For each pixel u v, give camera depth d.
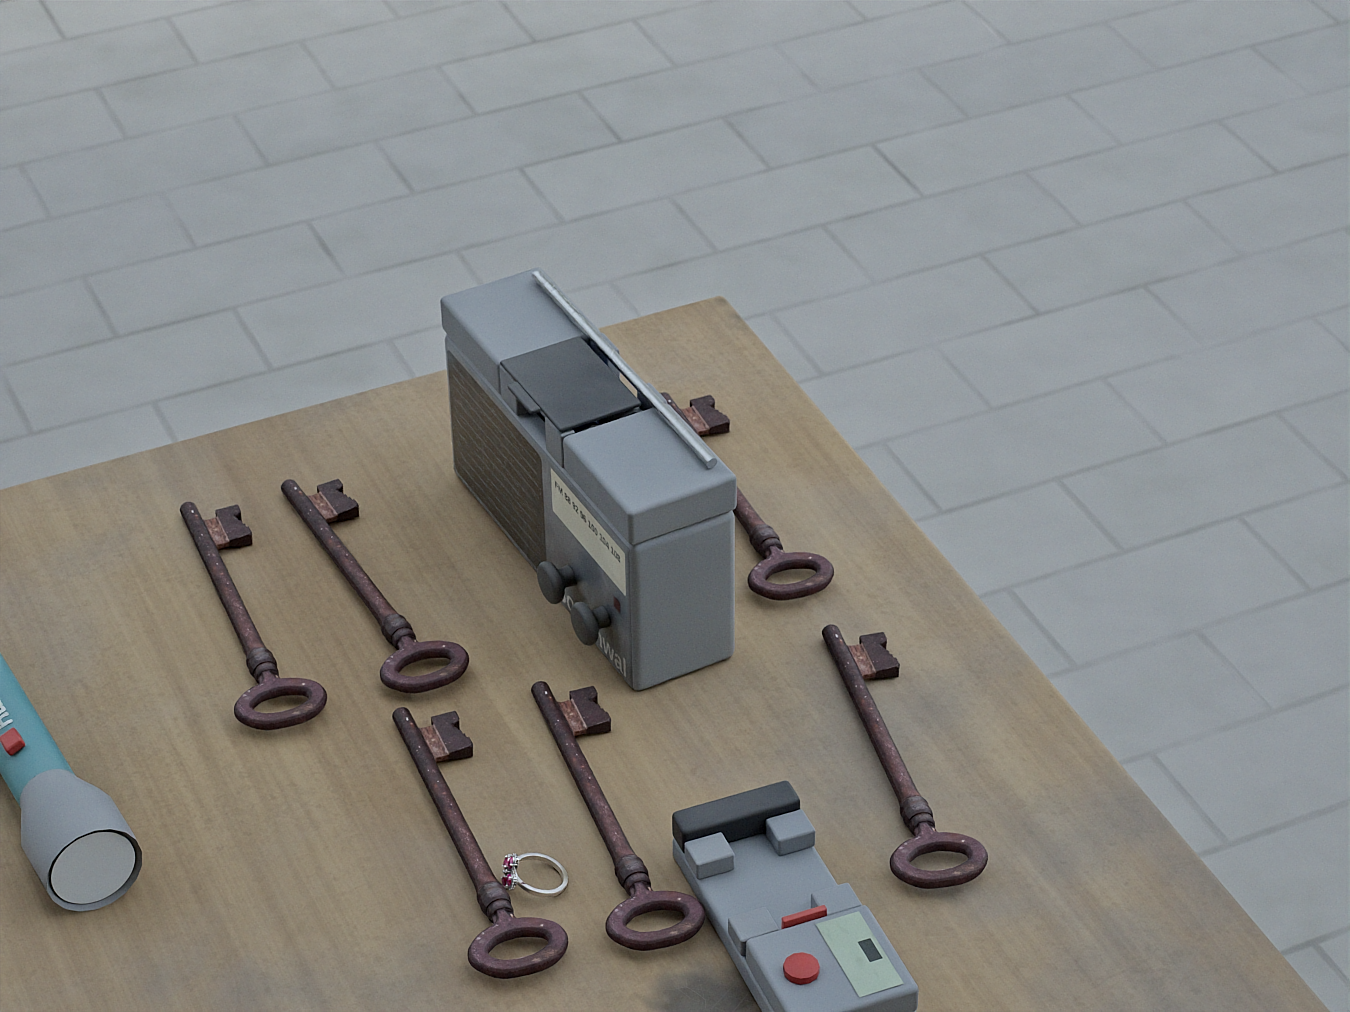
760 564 1.231
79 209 2.888
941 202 2.881
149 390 2.663
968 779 1.146
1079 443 2.589
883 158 2.942
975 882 1.104
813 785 1.144
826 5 3.173
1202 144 2.955
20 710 1.144
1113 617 2.413
